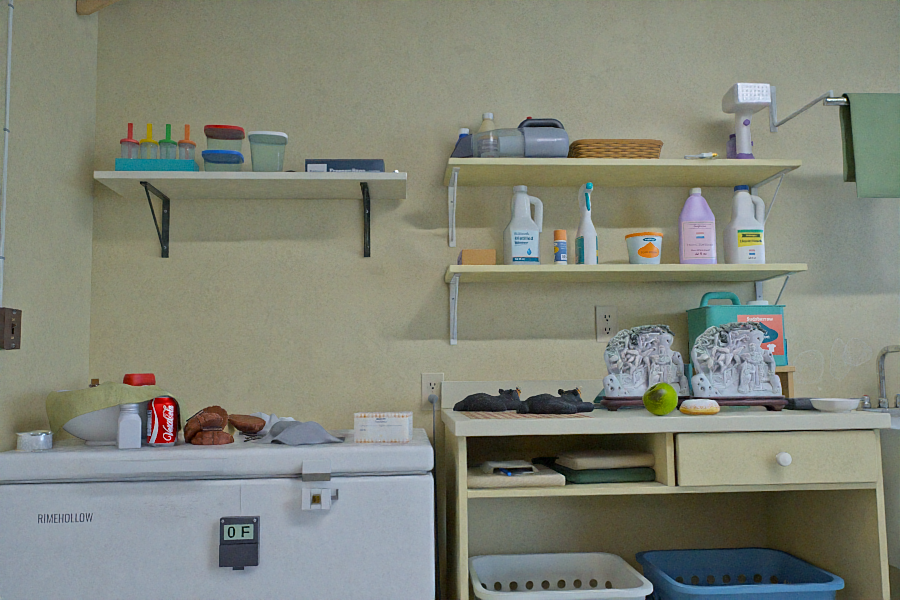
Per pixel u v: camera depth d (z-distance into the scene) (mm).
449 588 2095
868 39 2486
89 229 2250
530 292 2341
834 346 2389
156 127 2311
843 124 2130
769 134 2436
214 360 2261
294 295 2293
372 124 2355
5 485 1597
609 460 1806
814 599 1807
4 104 1775
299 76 2353
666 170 2200
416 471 1659
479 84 2388
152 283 2269
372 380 2286
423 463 1645
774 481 1743
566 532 2285
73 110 2148
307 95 2349
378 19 2385
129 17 2335
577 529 2287
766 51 2460
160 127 2311
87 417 1698
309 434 1714
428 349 2305
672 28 2446
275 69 2350
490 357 2316
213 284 2281
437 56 2387
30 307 1890
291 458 1628
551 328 2336
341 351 2288
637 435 1966
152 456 1610
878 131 2084
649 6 2447
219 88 2333
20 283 1841
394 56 2378
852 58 2477
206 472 1616
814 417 1750
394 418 1725
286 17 2367
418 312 2313
